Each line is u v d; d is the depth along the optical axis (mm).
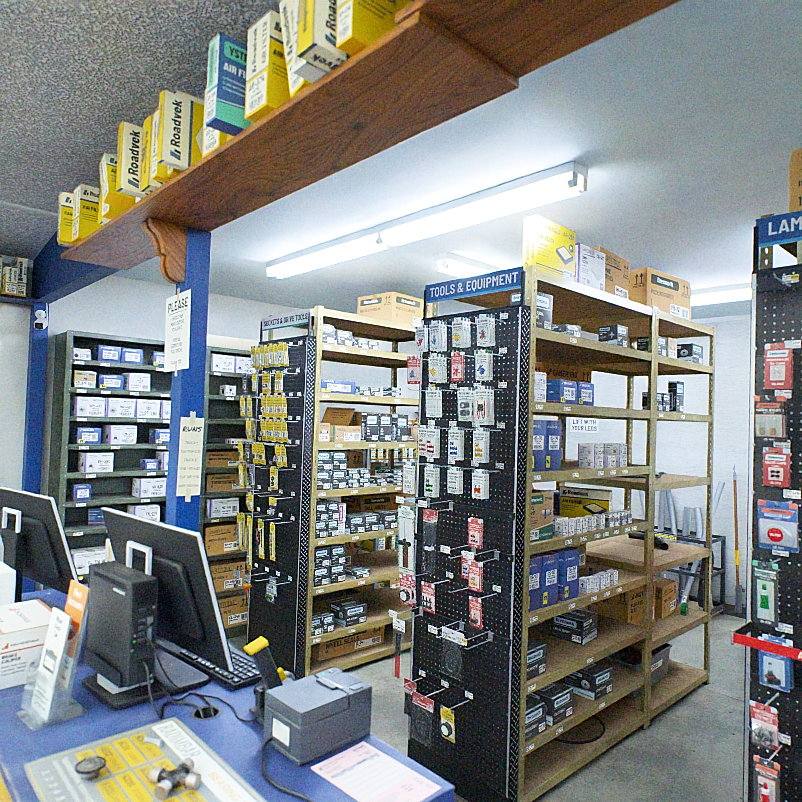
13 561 1946
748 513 1914
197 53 1813
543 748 3011
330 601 4587
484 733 2645
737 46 1697
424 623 2941
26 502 1943
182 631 1488
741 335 5589
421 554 2977
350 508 4606
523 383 2602
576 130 2209
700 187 2690
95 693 1437
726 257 3760
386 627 4692
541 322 2748
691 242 3482
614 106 2035
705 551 3997
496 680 2610
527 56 1133
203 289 2205
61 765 1155
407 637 4490
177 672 1555
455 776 2753
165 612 1527
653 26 1624
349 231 3487
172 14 1640
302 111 1325
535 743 2676
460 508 2776
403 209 3095
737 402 5589
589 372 3560
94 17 1663
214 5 1598
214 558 4480
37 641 1520
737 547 5470
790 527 1709
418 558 2991
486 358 2537
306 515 3782
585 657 2965
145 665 1383
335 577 3971
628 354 3262
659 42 1690
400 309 4483
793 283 1850
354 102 1280
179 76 1940
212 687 1511
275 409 3807
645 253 3731
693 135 2217
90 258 2669
